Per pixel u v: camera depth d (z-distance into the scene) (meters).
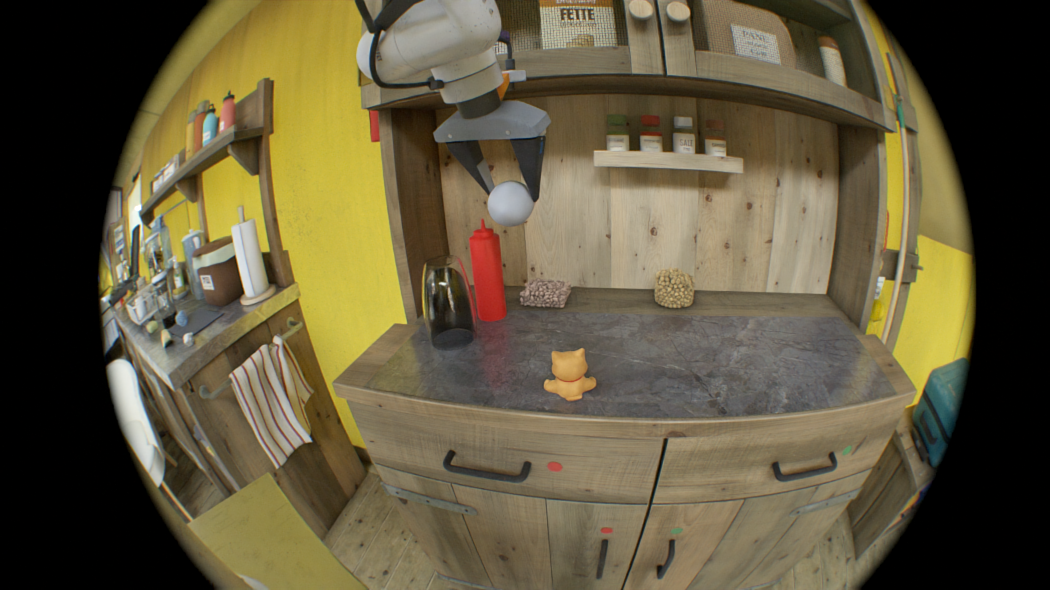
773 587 0.684
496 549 0.662
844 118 0.452
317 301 1.150
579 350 0.488
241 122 0.850
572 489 0.528
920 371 0.755
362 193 0.962
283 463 0.844
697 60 0.430
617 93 0.672
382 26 0.246
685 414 0.443
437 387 0.535
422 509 0.651
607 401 0.486
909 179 0.522
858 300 0.571
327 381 1.297
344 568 0.218
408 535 1.103
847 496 0.442
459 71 0.353
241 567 0.164
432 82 0.363
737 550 0.545
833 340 0.540
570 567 0.644
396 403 0.522
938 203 0.516
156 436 0.759
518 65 0.488
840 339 0.538
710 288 0.800
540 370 0.566
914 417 0.620
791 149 0.637
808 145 0.620
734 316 0.674
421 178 0.748
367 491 1.289
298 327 0.989
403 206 0.689
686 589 0.641
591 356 0.592
